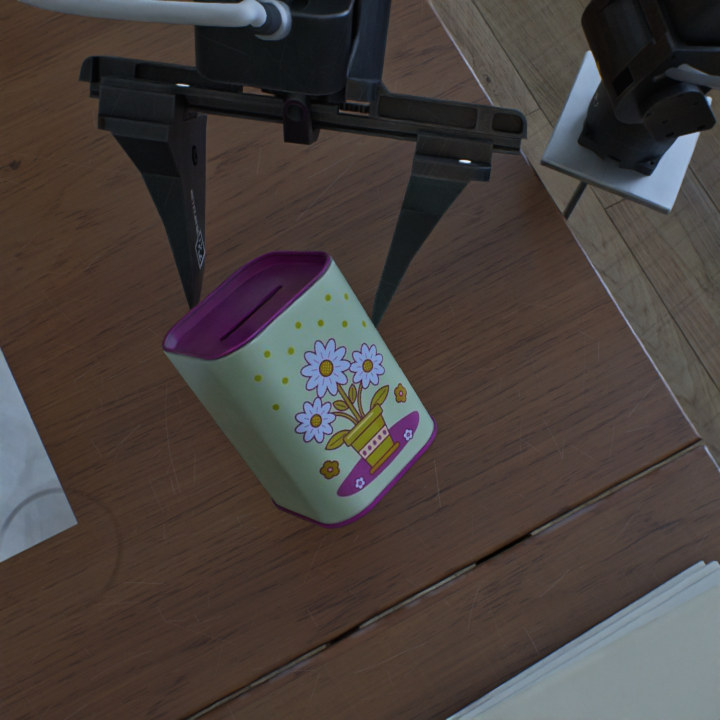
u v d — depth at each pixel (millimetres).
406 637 594
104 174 673
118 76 391
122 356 638
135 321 644
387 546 608
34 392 630
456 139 383
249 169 676
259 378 367
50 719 576
